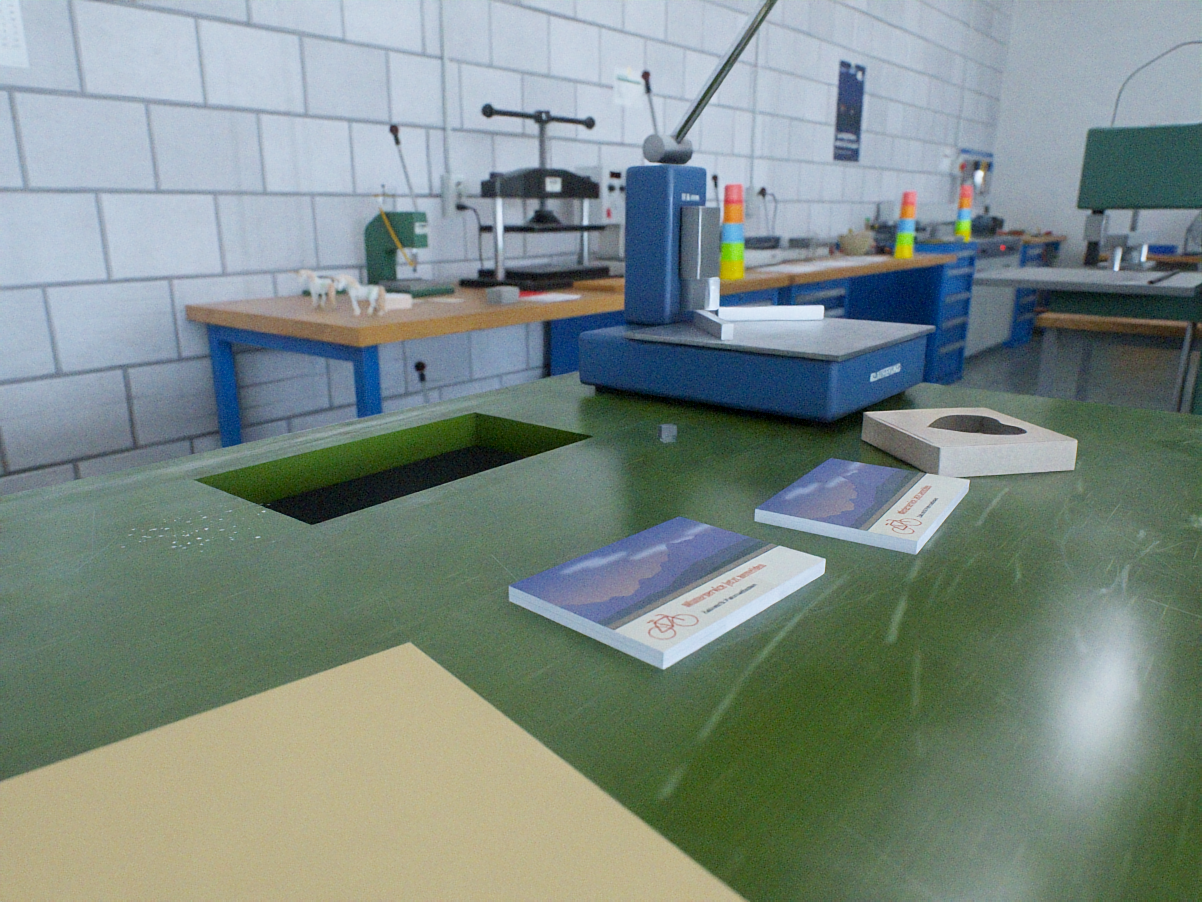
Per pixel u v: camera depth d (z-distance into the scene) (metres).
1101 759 0.327
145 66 2.263
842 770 0.321
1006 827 0.291
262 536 0.553
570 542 0.542
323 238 2.756
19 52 2.044
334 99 2.703
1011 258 6.743
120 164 2.257
